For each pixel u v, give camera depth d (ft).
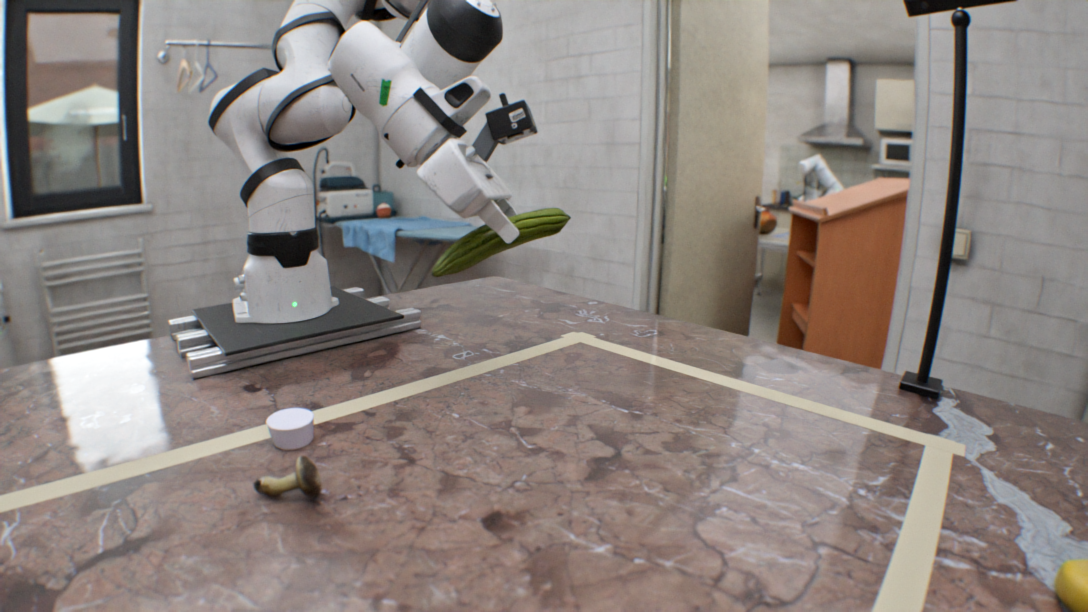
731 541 1.221
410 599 1.030
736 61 6.440
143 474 1.361
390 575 1.098
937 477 1.407
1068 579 0.797
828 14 11.216
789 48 15.093
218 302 8.086
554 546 1.225
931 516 1.222
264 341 2.283
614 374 2.340
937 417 1.820
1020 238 3.130
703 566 1.138
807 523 1.266
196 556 1.067
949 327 3.651
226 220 7.934
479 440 1.741
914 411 1.888
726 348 2.697
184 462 1.459
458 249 1.828
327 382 2.162
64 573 0.907
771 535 1.231
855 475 1.473
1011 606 0.849
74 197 6.438
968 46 3.126
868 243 6.140
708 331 2.990
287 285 2.566
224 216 7.896
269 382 2.127
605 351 2.638
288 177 2.484
